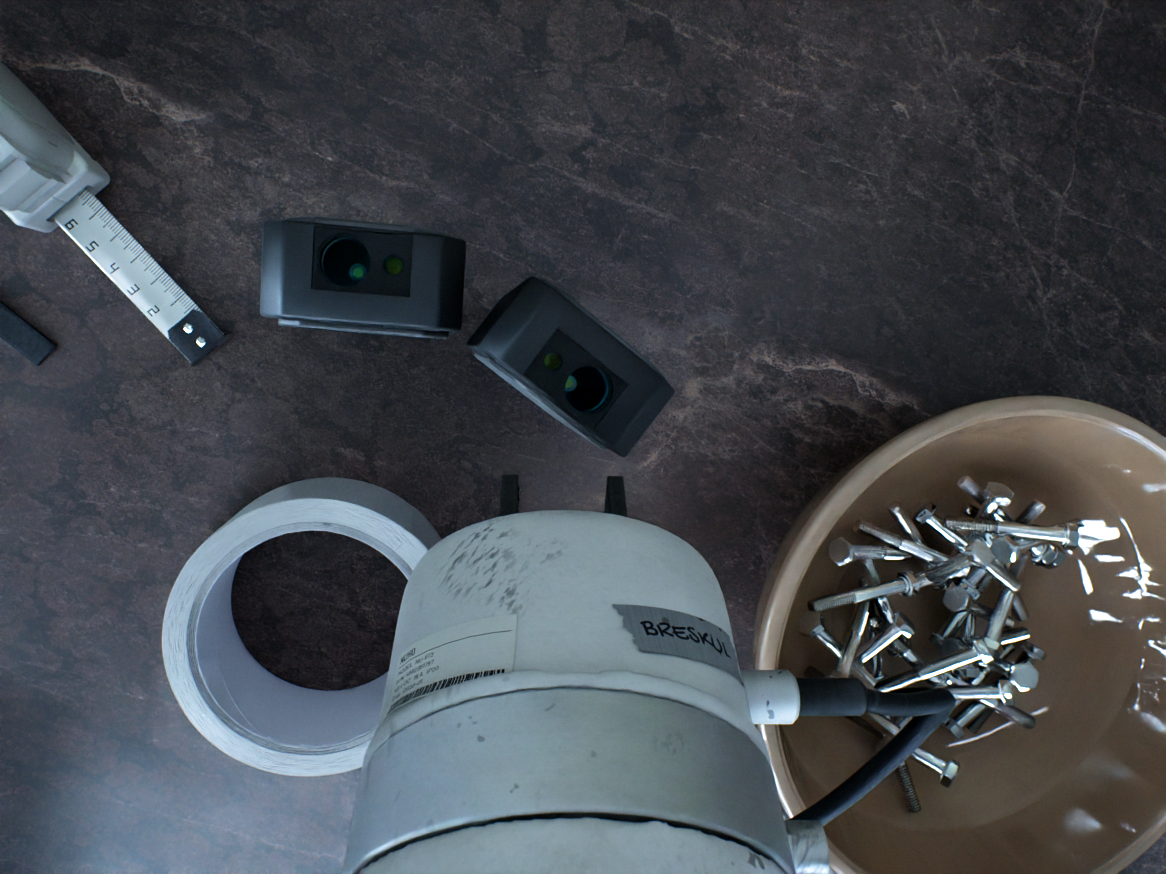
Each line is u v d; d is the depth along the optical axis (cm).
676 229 32.5
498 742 12.0
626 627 15.1
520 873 10.5
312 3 29.5
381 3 29.9
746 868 11.3
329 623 32.3
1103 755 33.4
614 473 33.3
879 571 34.4
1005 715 33.7
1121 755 32.9
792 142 32.9
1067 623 35.2
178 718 31.8
